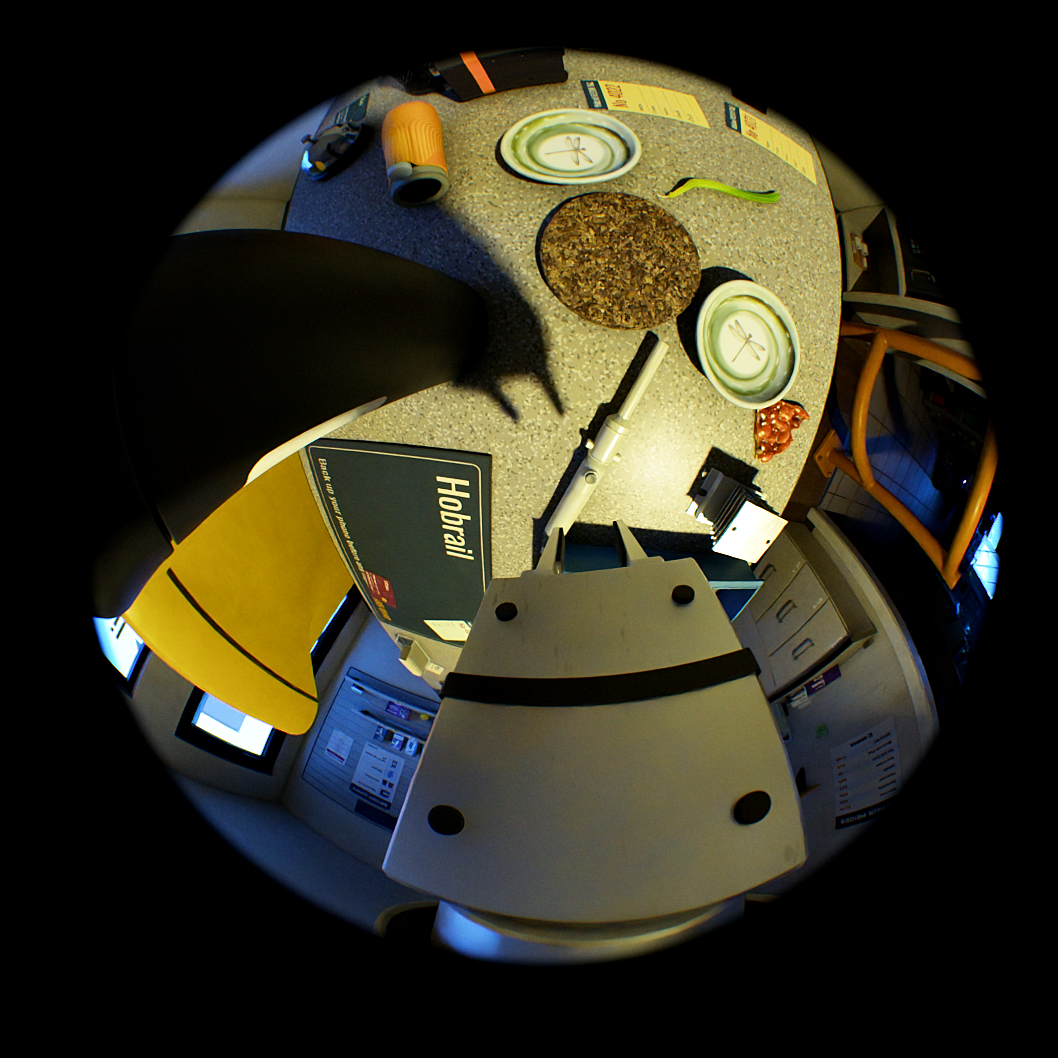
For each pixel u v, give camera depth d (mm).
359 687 1508
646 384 160
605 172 73
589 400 187
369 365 71
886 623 370
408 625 437
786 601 949
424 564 317
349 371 62
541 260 123
